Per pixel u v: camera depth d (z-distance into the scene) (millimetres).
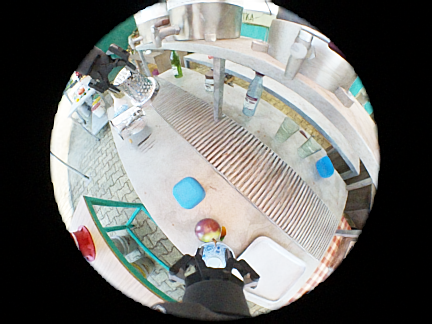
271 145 435
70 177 1066
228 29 201
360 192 269
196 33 203
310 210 294
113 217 922
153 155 415
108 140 1390
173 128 446
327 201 323
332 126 405
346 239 223
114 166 1203
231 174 382
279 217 295
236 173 358
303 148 432
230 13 149
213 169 393
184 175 383
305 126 1503
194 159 408
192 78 659
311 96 126
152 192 355
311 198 312
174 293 588
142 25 228
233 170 388
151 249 822
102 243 243
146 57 1342
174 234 299
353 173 319
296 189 330
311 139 792
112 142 1369
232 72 577
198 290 60
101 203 444
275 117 504
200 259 139
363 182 224
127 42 1879
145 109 534
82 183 1055
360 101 801
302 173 382
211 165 377
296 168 392
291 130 473
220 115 418
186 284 79
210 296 51
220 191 362
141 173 383
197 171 390
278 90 490
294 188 332
